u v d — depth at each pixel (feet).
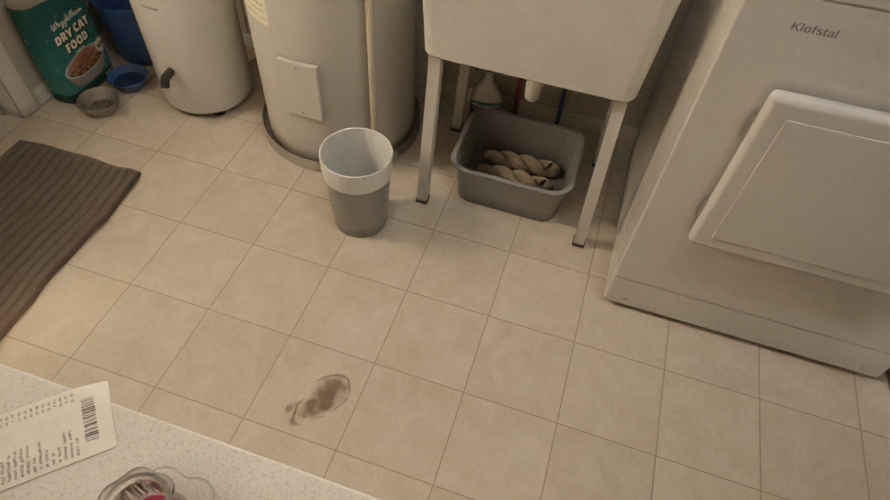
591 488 4.409
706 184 4.135
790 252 4.183
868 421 4.857
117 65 7.164
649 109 6.049
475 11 4.265
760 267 4.532
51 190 5.878
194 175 6.132
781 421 4.814
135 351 4.894
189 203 5.898
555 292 5.469
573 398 4.838
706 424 4.763
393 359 4.967
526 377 4.930
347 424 4.607
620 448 4.605
